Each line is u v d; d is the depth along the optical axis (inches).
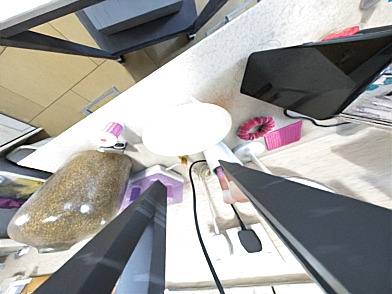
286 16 5.70
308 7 5.56
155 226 1.99
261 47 6.52
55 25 22.93
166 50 28.10
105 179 8.62
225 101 8.79
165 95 7.84
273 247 9.24
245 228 10.39
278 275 8.96
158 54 28.47
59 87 30.92
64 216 6.26
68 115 37.00
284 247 9.78
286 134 12.69
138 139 10.54
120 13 15.70
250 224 11.84
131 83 32.49
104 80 31.09
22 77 28.32
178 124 6.23
